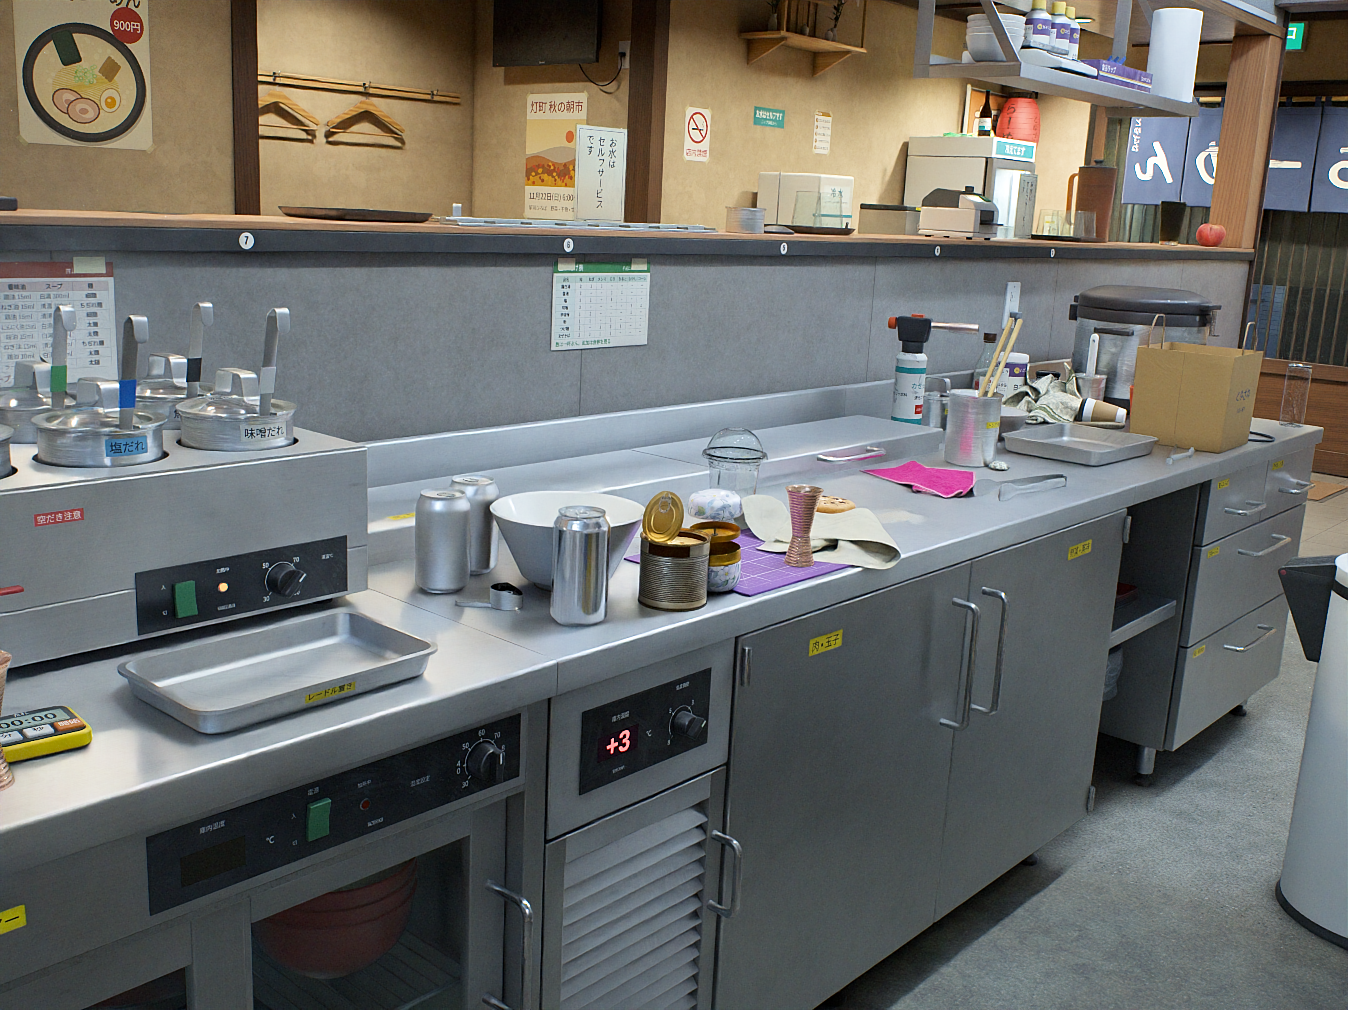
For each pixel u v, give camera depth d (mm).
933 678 2035
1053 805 2496
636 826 1557
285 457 1426
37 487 1229
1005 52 2720
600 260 2292
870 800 1958
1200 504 2861
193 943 1130
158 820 1063
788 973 1874
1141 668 3000
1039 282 3539
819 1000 1956
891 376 3070
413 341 2024
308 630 1379
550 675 1377
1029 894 2547
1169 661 2953
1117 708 3052
